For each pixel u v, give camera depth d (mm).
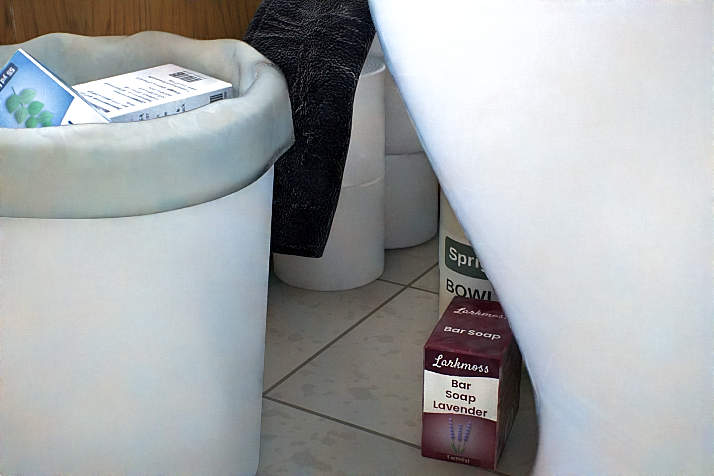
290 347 831
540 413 515
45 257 498
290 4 892
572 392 438
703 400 383
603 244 340
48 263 500
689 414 394
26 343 522
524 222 362
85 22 744
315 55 849
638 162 304
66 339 520
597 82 293
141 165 478
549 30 295
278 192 856
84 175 472
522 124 323
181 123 492
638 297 352
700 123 285
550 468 521
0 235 494
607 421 432
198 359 557
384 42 390
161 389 550
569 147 316
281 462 680
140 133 478
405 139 986
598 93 295
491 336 663
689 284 334
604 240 338
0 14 677
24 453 558
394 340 842
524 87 312
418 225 1028
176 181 490
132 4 782
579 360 411
